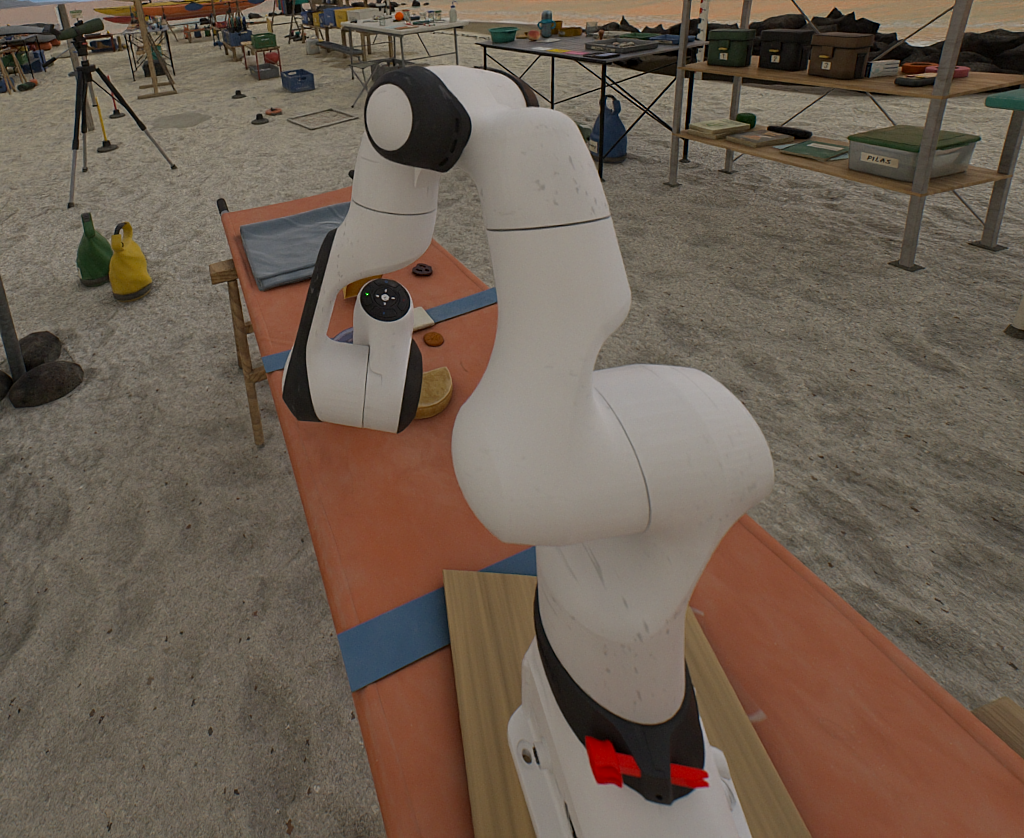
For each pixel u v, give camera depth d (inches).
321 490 33.36
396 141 20.52
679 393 18.29
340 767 39.07
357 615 27.39
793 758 23.14
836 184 111.19
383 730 23.79
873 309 76.30
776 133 105.52
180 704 42.87
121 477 60.85
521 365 18.09
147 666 45.16
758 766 22.34
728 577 28.13
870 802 22.37
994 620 45.52
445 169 20.38
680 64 109.59
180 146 183.99
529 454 16.96
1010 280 81.17
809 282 82.26
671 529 17.36
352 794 38.05
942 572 48.06
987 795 22.67
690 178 119.06
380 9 258.16
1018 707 25.65
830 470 55.46
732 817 19.27
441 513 31.66
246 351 62.15
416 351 28.43
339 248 26.15
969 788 22.78
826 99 162.79
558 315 17.74
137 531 54.97
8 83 347.25
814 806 22.22
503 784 22.00
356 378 26.95
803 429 59.53
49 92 327.01
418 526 31.08
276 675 43.50
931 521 51.47
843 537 50.10
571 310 17.64
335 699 41.93
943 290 79.53
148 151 182.18
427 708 24.35
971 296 78.23
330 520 31.67
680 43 108.83
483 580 27.69
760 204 105.54
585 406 17.21
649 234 98.03
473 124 20.10
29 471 63.44
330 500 32.75
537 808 21.24
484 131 19.99
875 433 59.08
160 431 66.02
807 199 106.13
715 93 179.73
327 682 42.79
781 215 101.07
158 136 200.09
